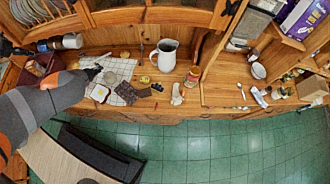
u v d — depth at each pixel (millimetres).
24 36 345
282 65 576
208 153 1345
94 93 668
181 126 1488
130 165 1157
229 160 1294
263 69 737
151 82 730
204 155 1336
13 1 191
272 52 662
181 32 733
